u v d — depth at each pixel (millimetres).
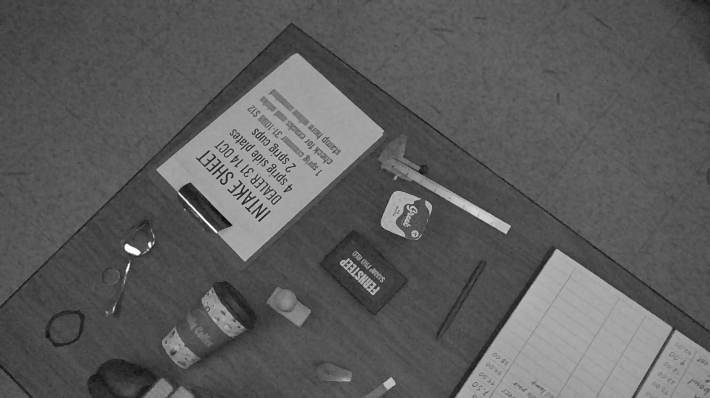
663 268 1764
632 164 1866
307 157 1024
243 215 993
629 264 1768
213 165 1020
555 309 932
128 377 850
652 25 2021
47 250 1788
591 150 1881
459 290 957
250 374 919
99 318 946
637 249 1782
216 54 1992
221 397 867
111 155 1881
